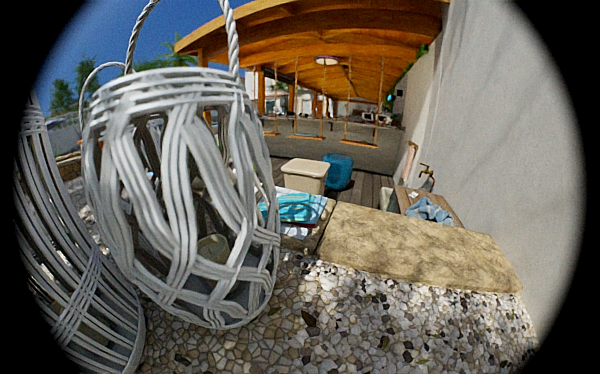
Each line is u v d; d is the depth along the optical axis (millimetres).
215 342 210
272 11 1284
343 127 2995
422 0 678
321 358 201
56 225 68
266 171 186
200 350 189
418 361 163
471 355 127
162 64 6850
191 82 97
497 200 405
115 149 72
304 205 549
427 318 239
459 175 743
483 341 140
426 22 807
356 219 537
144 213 91
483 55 388
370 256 390
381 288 327
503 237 335
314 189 1542
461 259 336
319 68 4321
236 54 129
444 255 362
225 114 253
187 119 99
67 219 91
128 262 94
